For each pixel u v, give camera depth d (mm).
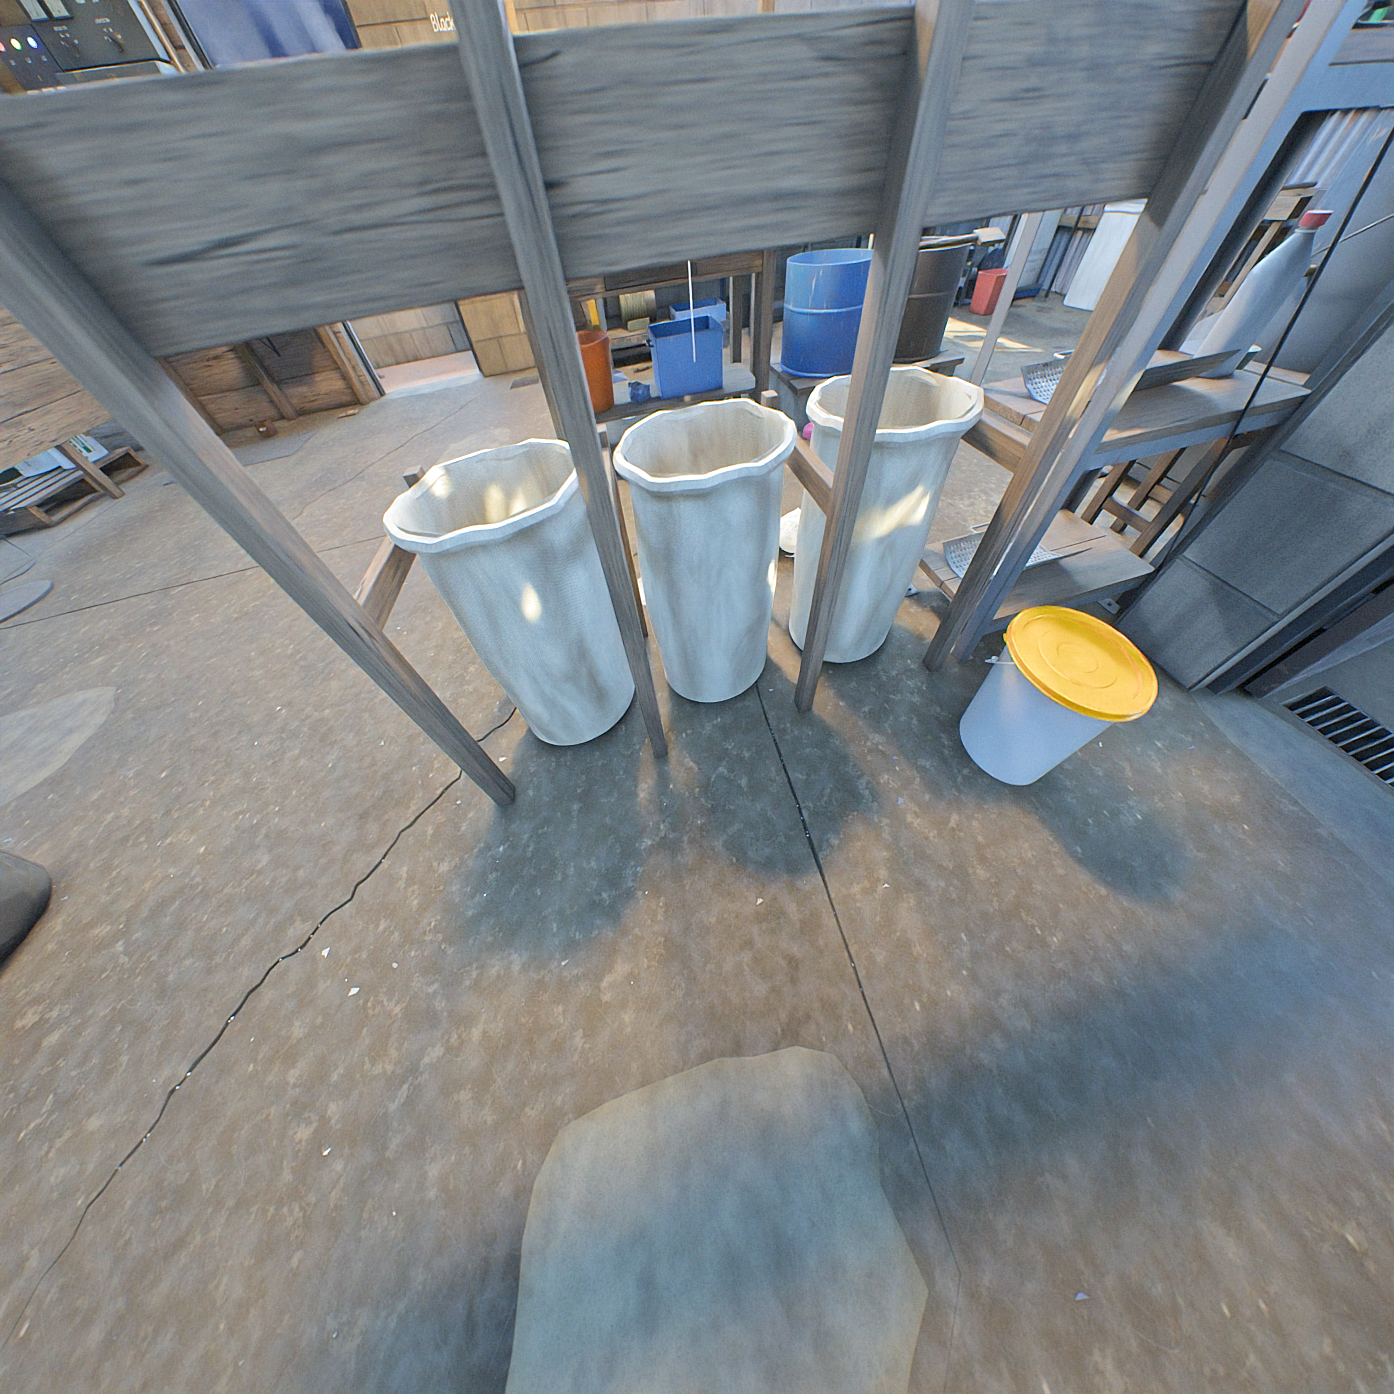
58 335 320
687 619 877
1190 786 876
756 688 1157
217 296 357
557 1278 544
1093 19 387
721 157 387
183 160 306
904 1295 512
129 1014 776
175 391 386
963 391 814
